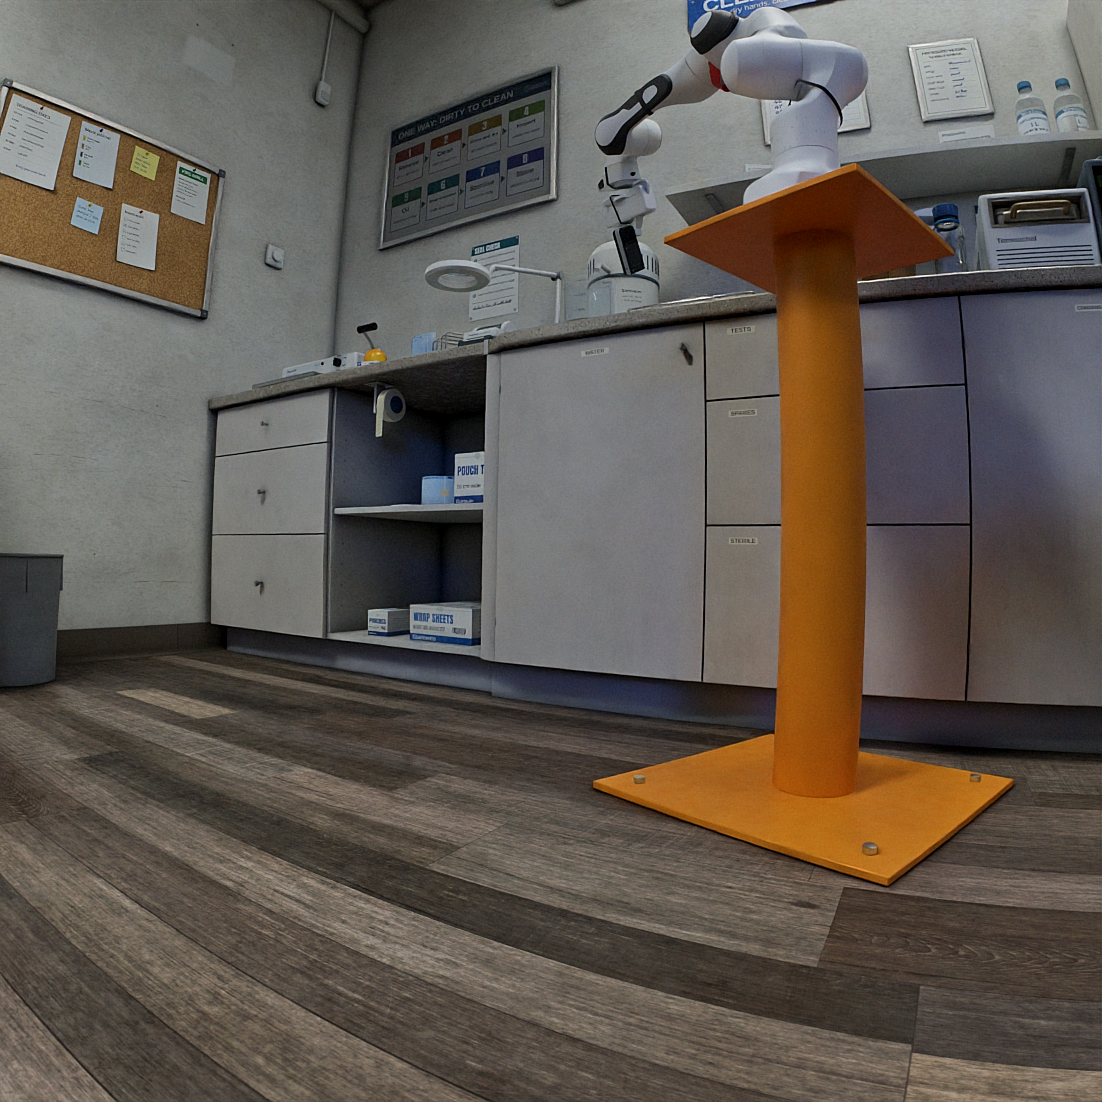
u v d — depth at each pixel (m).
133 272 2.096
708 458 1.449
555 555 1.631
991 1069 0.368
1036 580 1.118
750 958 0.562
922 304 1.226
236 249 2.468
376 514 2.105
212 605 2.390
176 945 0.541
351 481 2.176
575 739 1.366
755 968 0.545
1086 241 1.108
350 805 0.950
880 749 1.246
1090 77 1.401
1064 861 0.680
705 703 1.509
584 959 0.570
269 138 2.552
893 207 0.875
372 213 2.843
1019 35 1.560
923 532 1.227
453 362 1.845
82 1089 0.338
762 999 0.497
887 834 0.799
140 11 1.969
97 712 1.375
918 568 1.231
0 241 1.692
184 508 2.333
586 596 1.588
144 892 0.630
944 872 0.700
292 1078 0.392
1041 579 1.113
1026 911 0.583
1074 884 0.620
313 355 2.834
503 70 2.513
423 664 1.971
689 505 1.469
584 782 1.091
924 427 1.228
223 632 2.472
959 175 1.603
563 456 1.626
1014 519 1.141
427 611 1.968
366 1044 0.438
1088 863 0.663
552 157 2.366
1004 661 1.143
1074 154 1.379
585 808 0.970
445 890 0.702
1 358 1.750
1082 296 1.067
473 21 2.605
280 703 1.606
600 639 1.567
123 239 2.048
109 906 0.589
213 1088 0.368
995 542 1.158
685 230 1.024
